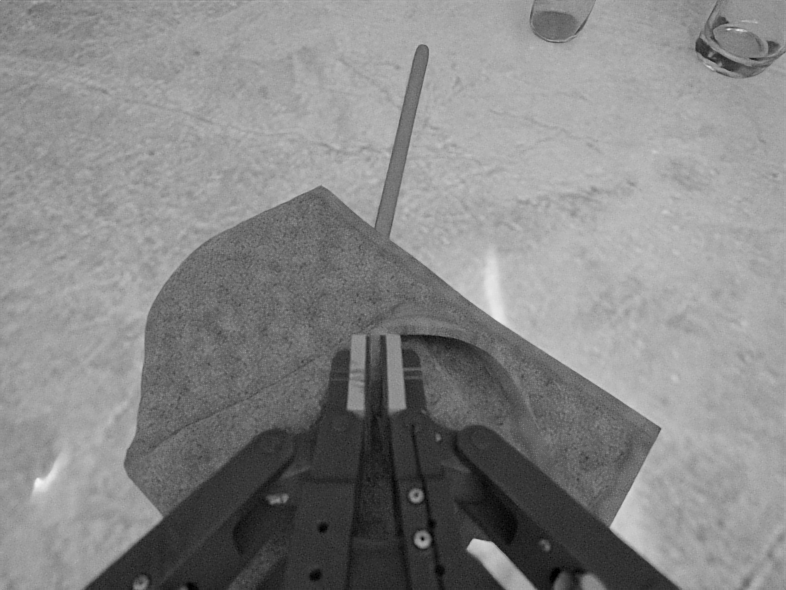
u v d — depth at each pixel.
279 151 0.263
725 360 0.211
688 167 0.254
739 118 0.267
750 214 0.241
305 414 0.174
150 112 0.277
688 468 0.193
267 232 0.216
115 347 0.219
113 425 0.204
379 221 0.233
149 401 0.184
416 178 0.254
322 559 0.083
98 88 0.286
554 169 0.255
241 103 0.279
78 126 0.274
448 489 0.096
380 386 0.153
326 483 0.098
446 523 0.090
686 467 0.193
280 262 0.215
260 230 0.216
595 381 0.208
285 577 0.080
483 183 0.252
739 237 0.236
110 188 0.255
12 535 0.188
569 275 0.229
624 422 0.197
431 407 0.172
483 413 0.190
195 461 0.168
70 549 0.185
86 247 0.241
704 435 0.198
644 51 0.289
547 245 0.236
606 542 0.092
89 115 0.277
